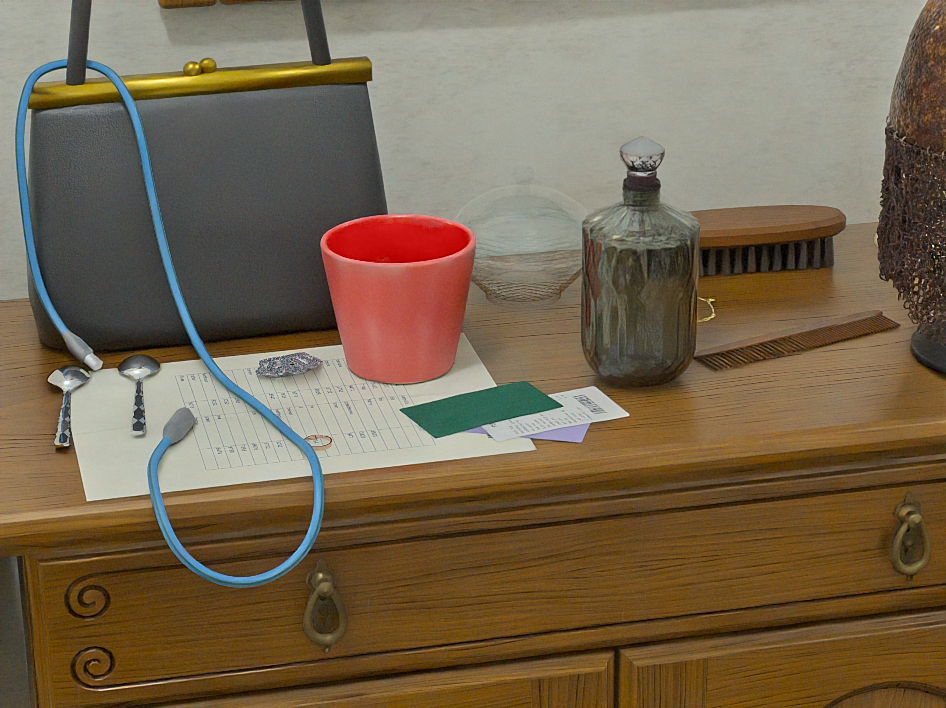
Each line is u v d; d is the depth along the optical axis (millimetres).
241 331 1796
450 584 1646
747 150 1989
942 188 1649
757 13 1946
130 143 1749
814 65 1974
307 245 1787
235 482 1580
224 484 1578
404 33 1887
